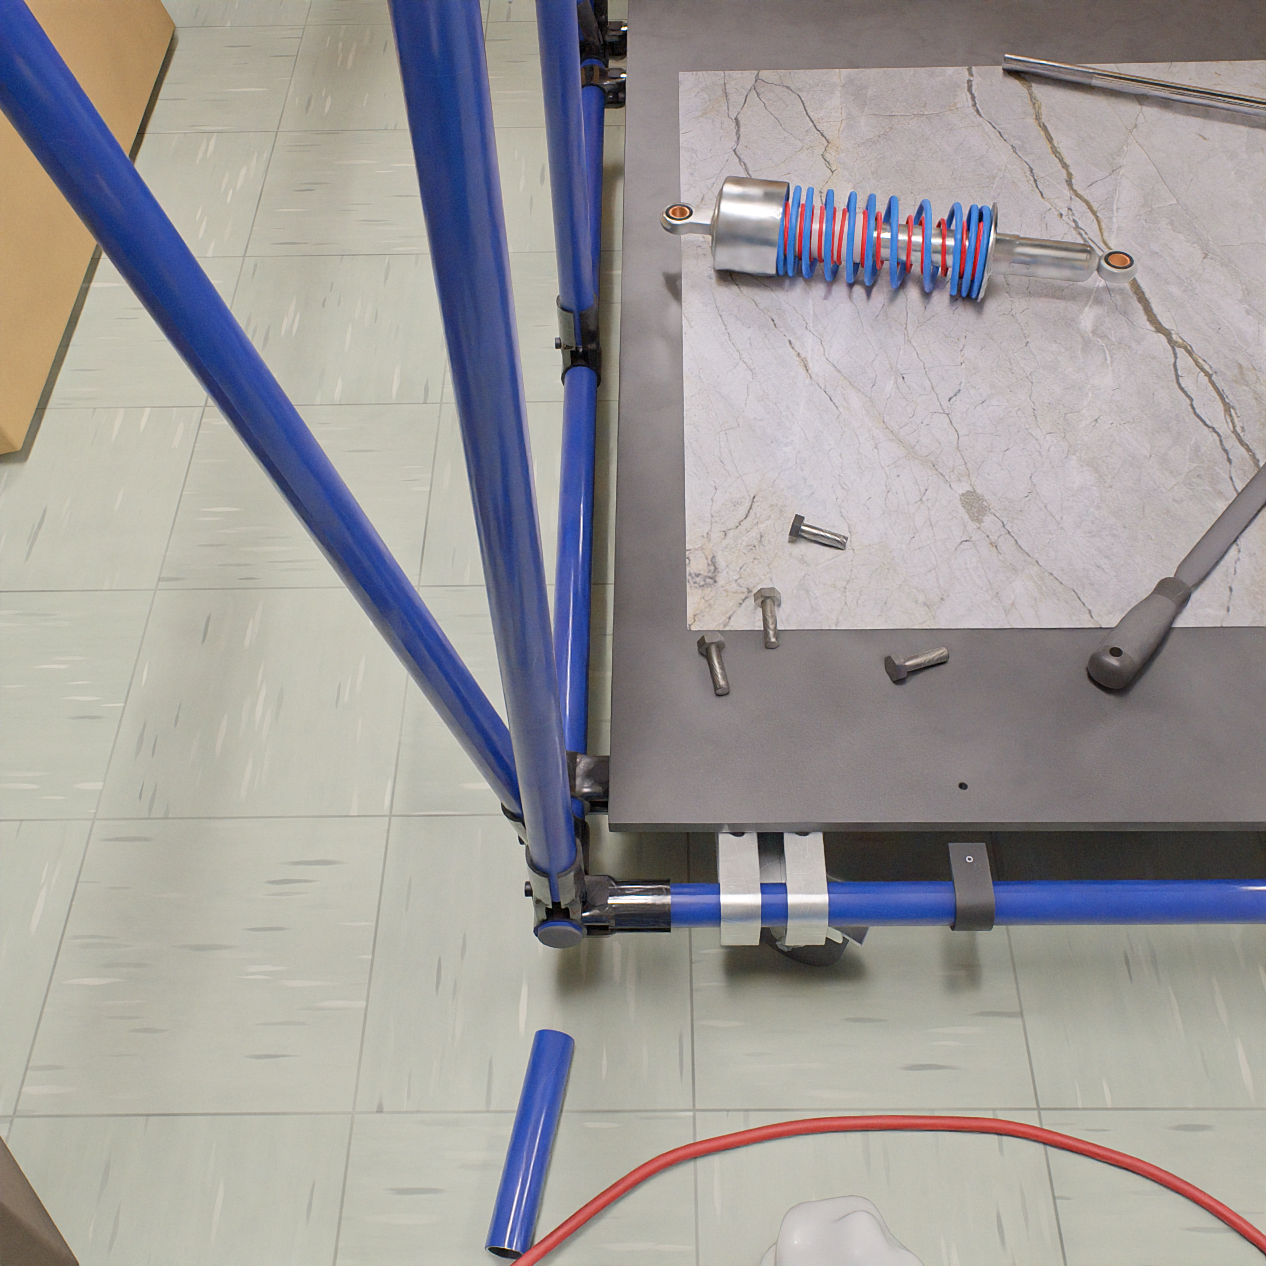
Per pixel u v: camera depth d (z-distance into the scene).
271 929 1.050
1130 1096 0.961
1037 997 1.005
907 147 1.360
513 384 0.553
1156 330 1.195
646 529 1.074
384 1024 1.003
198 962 1.035
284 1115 0.966
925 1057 0.980
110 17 1.625
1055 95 1.406
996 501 1.082
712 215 1.226
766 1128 0.944
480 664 1.192
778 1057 0.982
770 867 0.959
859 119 1.390
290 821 1.105
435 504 1.304
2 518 1.305
